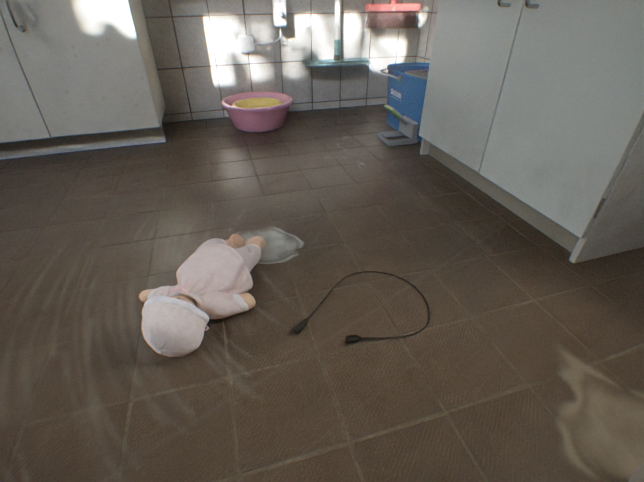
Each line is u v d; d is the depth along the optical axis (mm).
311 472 455
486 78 948
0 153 1356
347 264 812
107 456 470
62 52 1189
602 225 755
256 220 973
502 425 503
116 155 1385
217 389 554
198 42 1582
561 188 787
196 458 469
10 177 1224
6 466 455
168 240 895
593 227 749
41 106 1258
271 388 556
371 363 593
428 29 1750
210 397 543
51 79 1222
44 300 718
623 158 655
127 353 610
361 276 778
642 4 567
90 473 452
